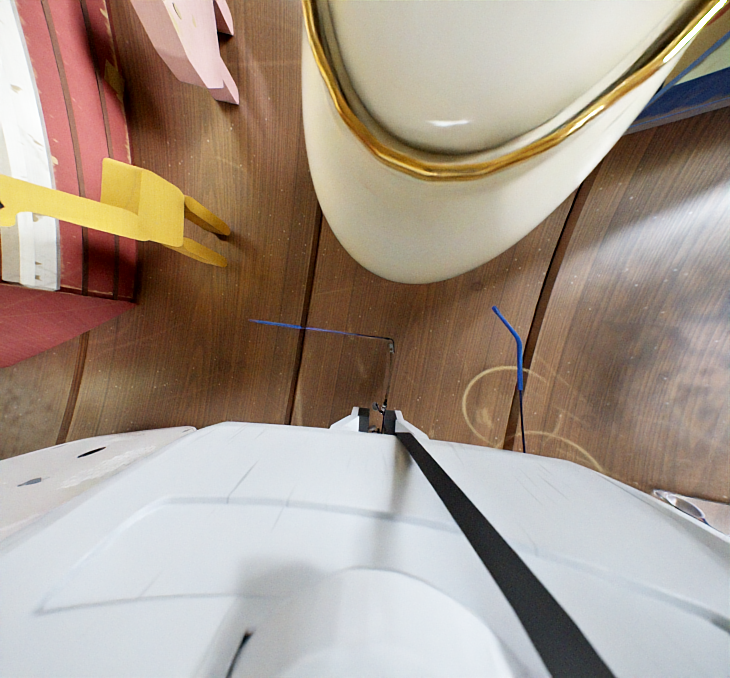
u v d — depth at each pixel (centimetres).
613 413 13.0
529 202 5.4
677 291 12.5
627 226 12.6
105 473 11.0
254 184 14.7
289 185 14.4
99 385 16.6
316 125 5.8
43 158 12.3
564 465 7.8
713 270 12.4
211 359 15.7
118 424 16.6
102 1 14.5
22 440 17.2
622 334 12.8
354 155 5.2
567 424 13.3
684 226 12.4
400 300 14.0
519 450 13.6
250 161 14.6
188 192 15.2
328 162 5.8
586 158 5.2
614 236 12.6
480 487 6.1
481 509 5.4
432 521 5.0
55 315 14.3
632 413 13.0
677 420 12.8
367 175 5.3
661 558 5.3
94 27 14.1
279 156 14.4
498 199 5.1
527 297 13.2
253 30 14.2
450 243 5.9
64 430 17.1
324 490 5.6
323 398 14.9
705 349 12.6
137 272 15.9
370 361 14.4
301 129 14.2
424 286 13.8
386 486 5.8
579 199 12.9
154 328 16.0
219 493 5.5
